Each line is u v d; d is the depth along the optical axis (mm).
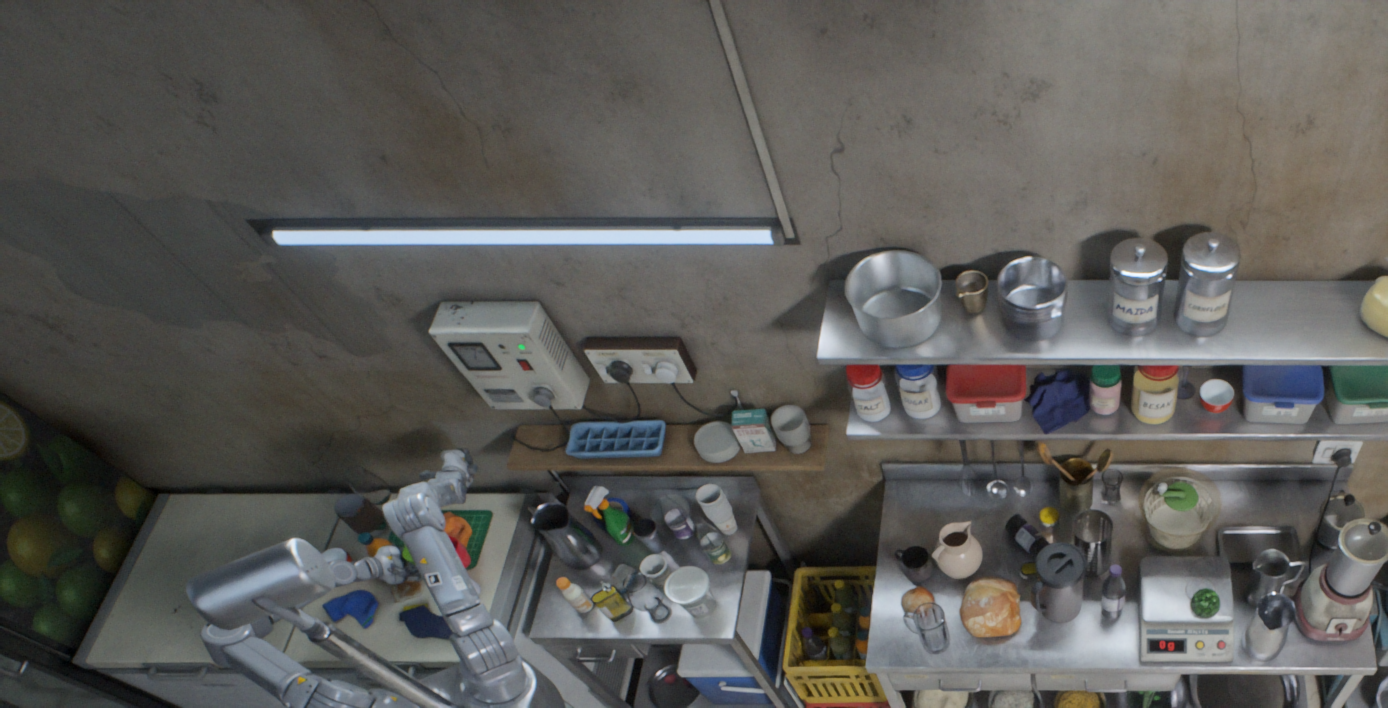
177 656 2581
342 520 2775
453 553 2142
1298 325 2105
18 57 1710
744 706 3314
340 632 1893
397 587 2674
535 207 2000
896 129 1836
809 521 3088
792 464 2564
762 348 2376
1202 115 1808
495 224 2034
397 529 2065
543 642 2700
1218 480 2846
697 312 2267
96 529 2652
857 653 3145
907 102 1786
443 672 2355
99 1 1623
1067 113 1805
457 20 1651
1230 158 1890
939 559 2607
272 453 2766
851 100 1783
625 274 2163
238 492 2945
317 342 2359
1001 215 2015
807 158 1894
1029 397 2385
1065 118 1814
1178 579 2585
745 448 2563
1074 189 1957
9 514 2433
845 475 2860
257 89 1765
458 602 2120
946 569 2613
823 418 2620
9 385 2501
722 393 2528
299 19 1650
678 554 2795
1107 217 2019
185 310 2260
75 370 2450
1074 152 1880
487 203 1991
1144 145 1865
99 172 1924
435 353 2394
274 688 2102
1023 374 2289
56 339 2350
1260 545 2743
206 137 1854
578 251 2104
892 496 2823
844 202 1987
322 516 2781
